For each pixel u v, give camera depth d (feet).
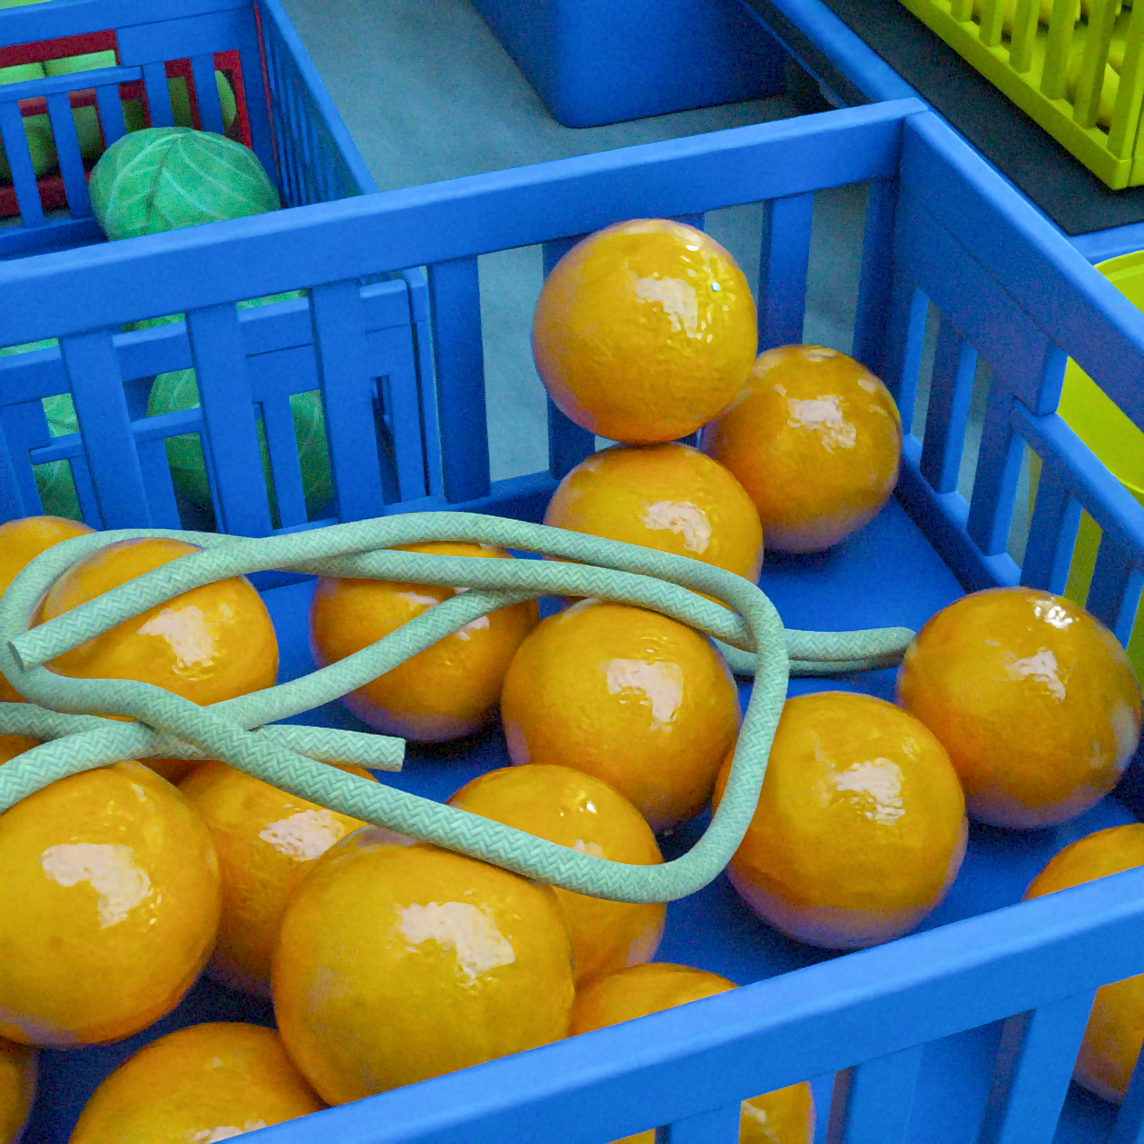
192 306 2.052
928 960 1.265
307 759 1.489
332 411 2.213
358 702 2.012
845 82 4.520
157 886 1.504
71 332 2.023
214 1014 1.850
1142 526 1.925
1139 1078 1.510
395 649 1.888
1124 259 3.446
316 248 2.057
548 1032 1.474
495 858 1.466
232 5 4.765
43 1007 1.479
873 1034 1.281
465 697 1.992
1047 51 4.054
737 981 1.870
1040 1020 1.355
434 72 5.871
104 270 1.988
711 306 2.005
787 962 1.887
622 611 1.907
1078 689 1.846
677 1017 1.233
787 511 2.222
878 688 2.184
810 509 2.216
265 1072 1.516
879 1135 1.386
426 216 2.077
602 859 1.524
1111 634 1.929
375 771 2.098
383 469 4.242
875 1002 1.255
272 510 3.946
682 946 1.905
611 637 1.878
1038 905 1.299
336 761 1.747
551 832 1.682
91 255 1.984
